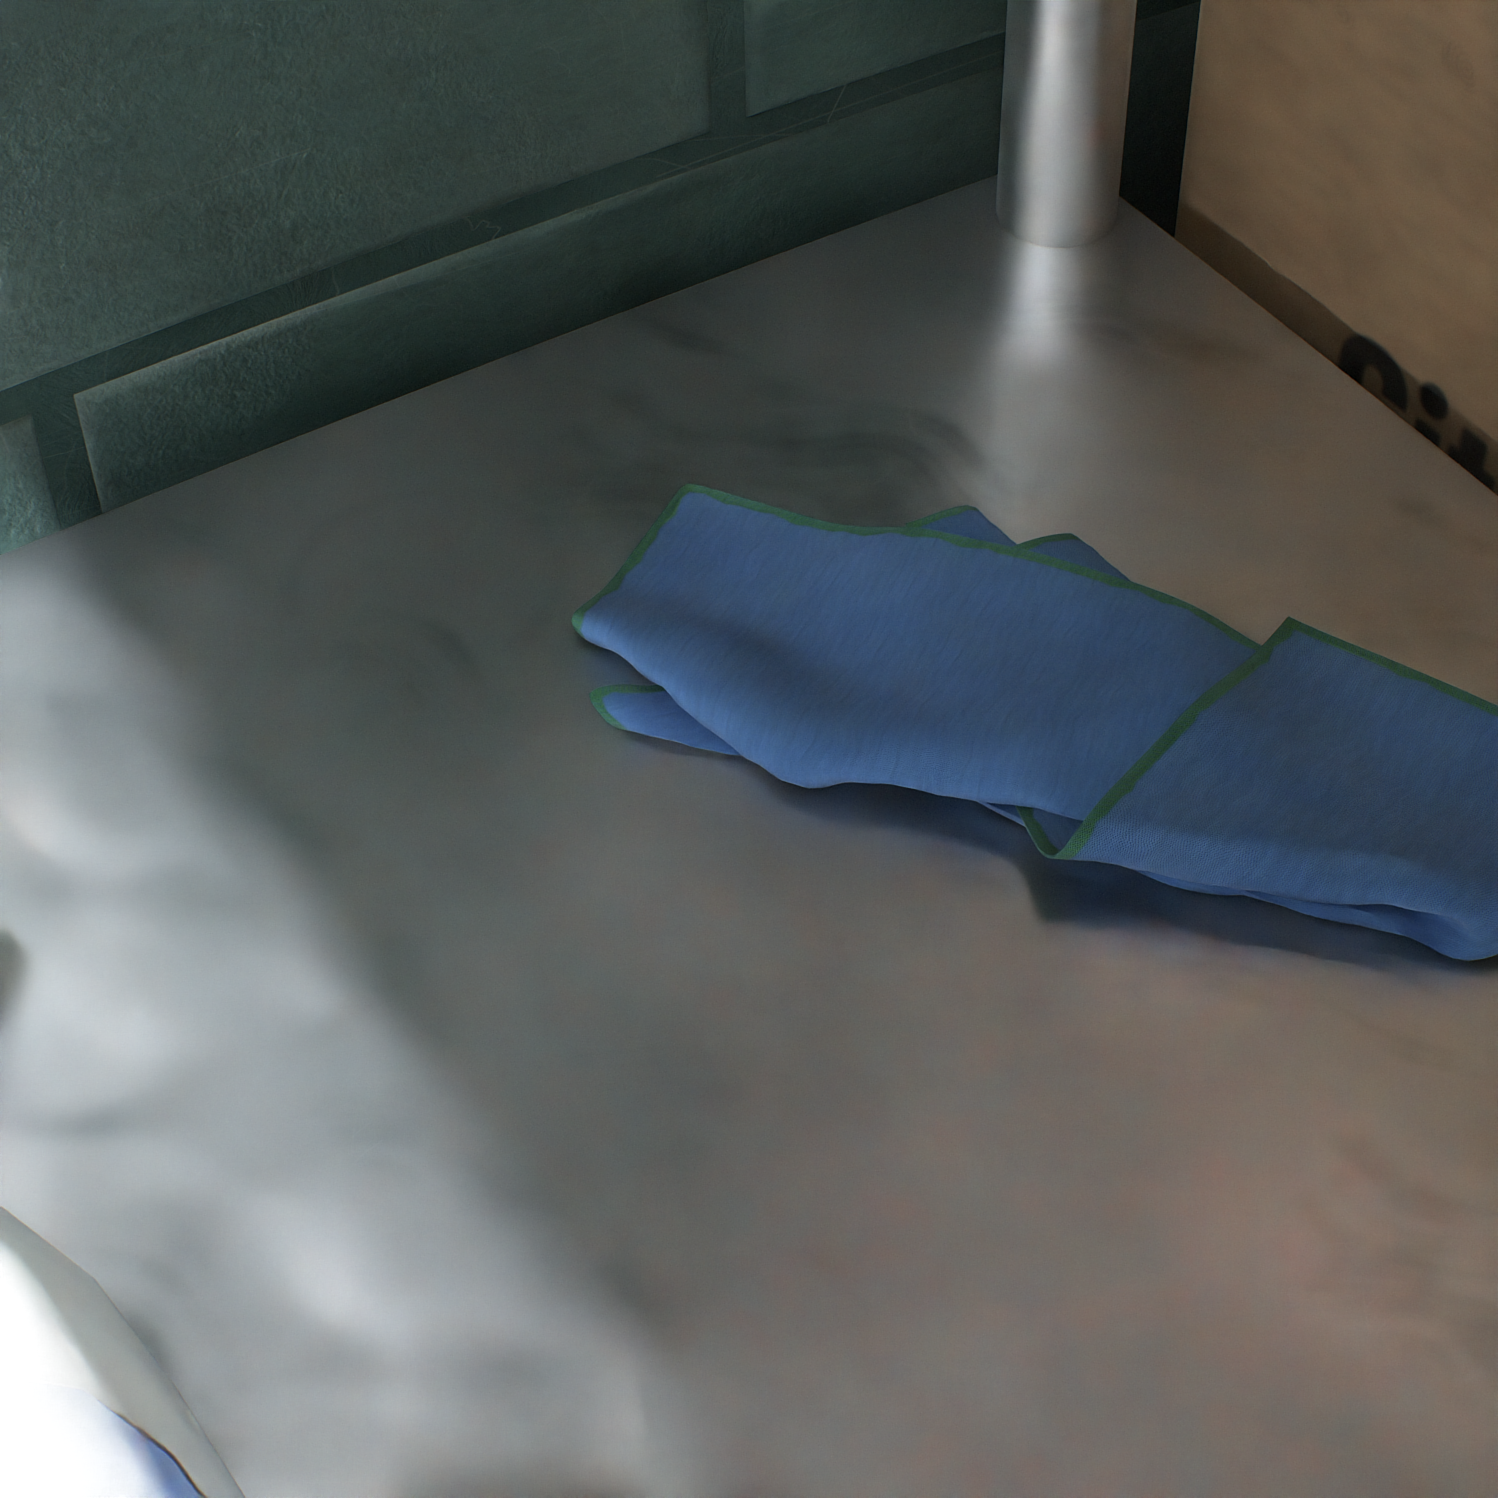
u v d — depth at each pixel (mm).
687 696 683
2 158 680
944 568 716
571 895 651
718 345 798
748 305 811
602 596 717
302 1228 585
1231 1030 622
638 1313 571
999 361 792
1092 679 679
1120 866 657
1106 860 638
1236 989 630
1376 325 824
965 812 669
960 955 638
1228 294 815
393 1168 597
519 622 717
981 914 647
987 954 638
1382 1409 551
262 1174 595
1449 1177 592
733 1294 574
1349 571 729
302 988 632
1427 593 723
